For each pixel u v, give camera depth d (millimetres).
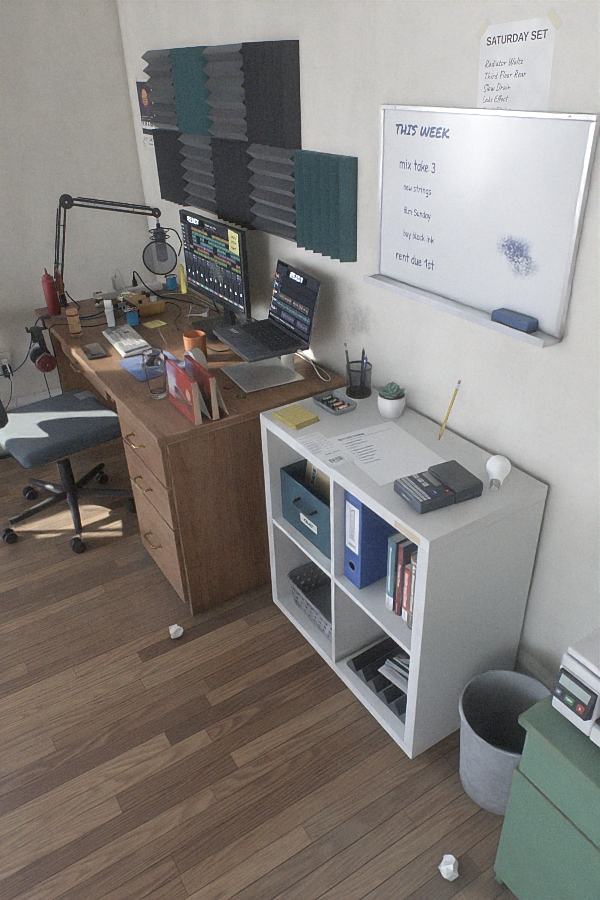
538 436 1660
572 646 1213
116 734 1965
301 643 2250
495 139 1493
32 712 2040
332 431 1927
